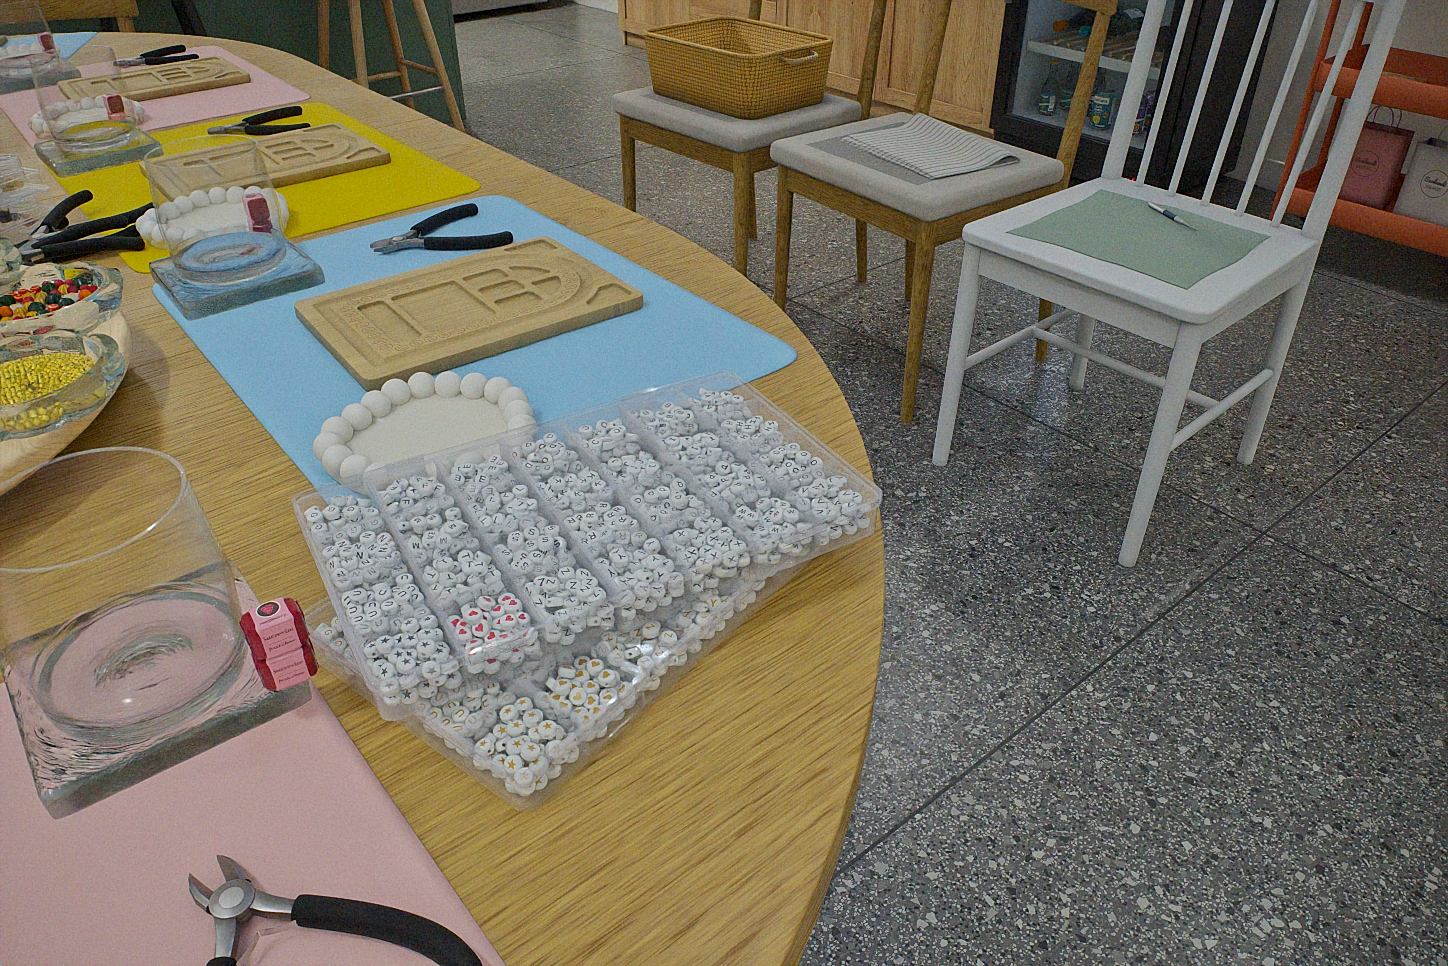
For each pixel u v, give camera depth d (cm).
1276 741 135.5
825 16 376.0
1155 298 143.0
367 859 35.1
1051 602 158.6
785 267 216.3
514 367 64.0
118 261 78.6
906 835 123.9
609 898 34.1
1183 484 184.7
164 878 34.3
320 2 314.8
